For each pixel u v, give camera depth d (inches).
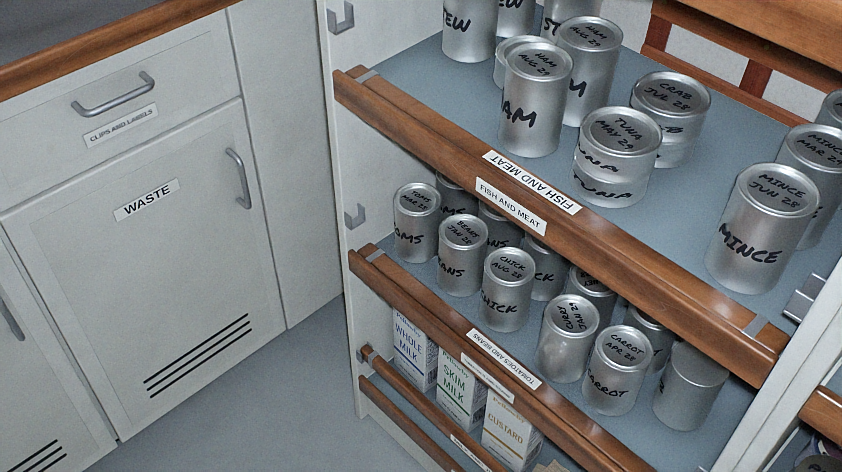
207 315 56.57
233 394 64.65
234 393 64.72
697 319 28.27
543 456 54.98
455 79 39.51
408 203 46.49
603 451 39.14
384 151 45.31
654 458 39.57
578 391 42.29
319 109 53.26
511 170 33.70
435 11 41.71
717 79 39.72
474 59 40.48
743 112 37.84
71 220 43.51
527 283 42.28
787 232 27.37
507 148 35.62
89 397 52.47
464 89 38.92
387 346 59.29
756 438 29.22
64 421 51.89
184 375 58.41
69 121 40.08
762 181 28.23
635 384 39.32
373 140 43.98
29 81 36.62
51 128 39.56
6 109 37.39
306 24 48.20
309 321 70.01
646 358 38.89
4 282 42.64
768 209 27.21
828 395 25.73
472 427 56.07
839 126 30.69
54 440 52.17
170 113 44.46
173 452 60.95
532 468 54.34
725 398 42.07
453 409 56.14
